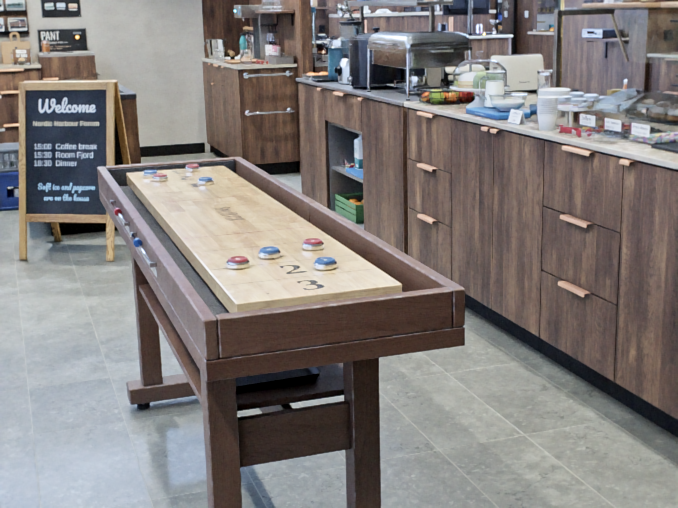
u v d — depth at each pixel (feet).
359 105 18.176
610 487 9.581
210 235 8.609
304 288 6.940
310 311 6.391
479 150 13.771
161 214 9.531
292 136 27.381
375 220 17.982
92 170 18.505
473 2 36.437
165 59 30.851
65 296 16.366
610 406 11.463
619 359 11.038
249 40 31.561
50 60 28.368
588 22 33.226
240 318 6.250
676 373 10.097
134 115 20.612
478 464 10.115
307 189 21.871
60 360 13.399
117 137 19.023
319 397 8.071
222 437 7.623
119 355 13.533
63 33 29.697
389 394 11.965
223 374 6.296
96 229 21.010
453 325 6.754
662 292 10.181
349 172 19.415
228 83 27.776
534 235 12.555
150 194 10.550
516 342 13.659
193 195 10.437
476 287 14.294
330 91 19.680
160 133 31.302
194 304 6.500
